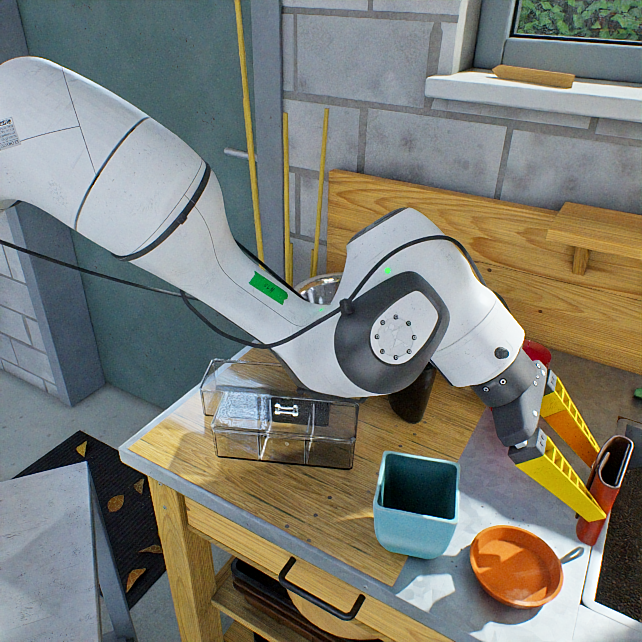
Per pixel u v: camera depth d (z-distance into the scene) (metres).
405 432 0.809
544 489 0.726
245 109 0.965
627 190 0.862
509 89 0.845
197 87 1.379
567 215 0.841
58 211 0.430
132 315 1.957
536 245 0.928
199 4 1.273
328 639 0.866
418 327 0.479
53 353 2.018
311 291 1.038
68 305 1.994
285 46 1.041
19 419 2.076
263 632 0.930
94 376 2.197
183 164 0.432
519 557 0.634
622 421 0.841
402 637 0.684
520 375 0.538
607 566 0.711
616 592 0.678
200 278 0.508
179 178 0.427
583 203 0.902
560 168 0.896
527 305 0.983
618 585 0.687
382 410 0.849
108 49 1.469
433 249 0.509
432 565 0.630
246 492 0.711
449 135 0.961
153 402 2.146
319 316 0.536
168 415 0.833
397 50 0.942
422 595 0.599
